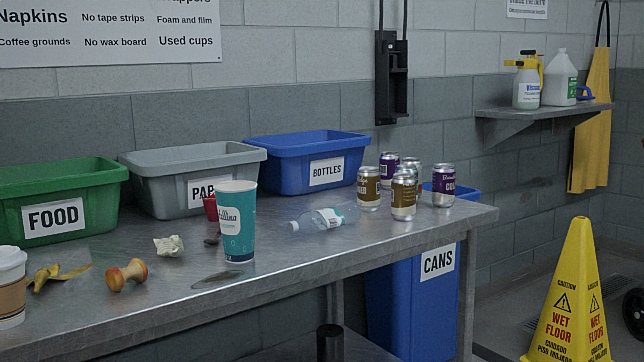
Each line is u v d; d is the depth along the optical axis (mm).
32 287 1034
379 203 1502
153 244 1272
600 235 3573
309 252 1192
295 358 1917
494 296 2925
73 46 1496
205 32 1719
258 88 1872
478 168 2671
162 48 1645
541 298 2892
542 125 2950
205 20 1712
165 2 1628
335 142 1698
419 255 2053
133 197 1671
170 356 1833
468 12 2447
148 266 1132
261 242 1267
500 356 2328
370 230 1335
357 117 2155
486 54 2569
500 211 2840
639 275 3147
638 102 3259
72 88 1516
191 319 1045
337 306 2122
